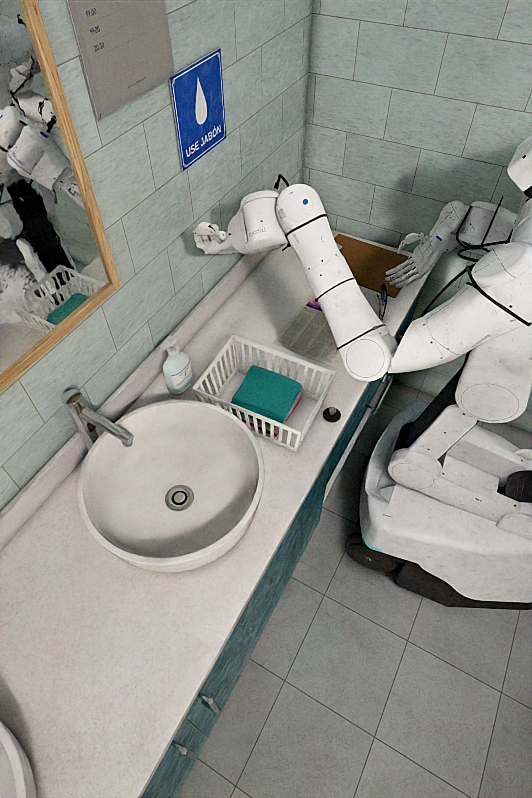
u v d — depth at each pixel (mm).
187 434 1251
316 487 1431
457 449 1606
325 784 1420
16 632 1010
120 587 1061
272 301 1625
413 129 1537
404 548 1534
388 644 1642
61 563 1096
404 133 1558
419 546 1505
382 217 1792
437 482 1498
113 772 866
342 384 1400
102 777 862
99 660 975
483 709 1526
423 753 1461
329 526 1901
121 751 884
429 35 1353
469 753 1460
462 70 1371
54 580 1073
